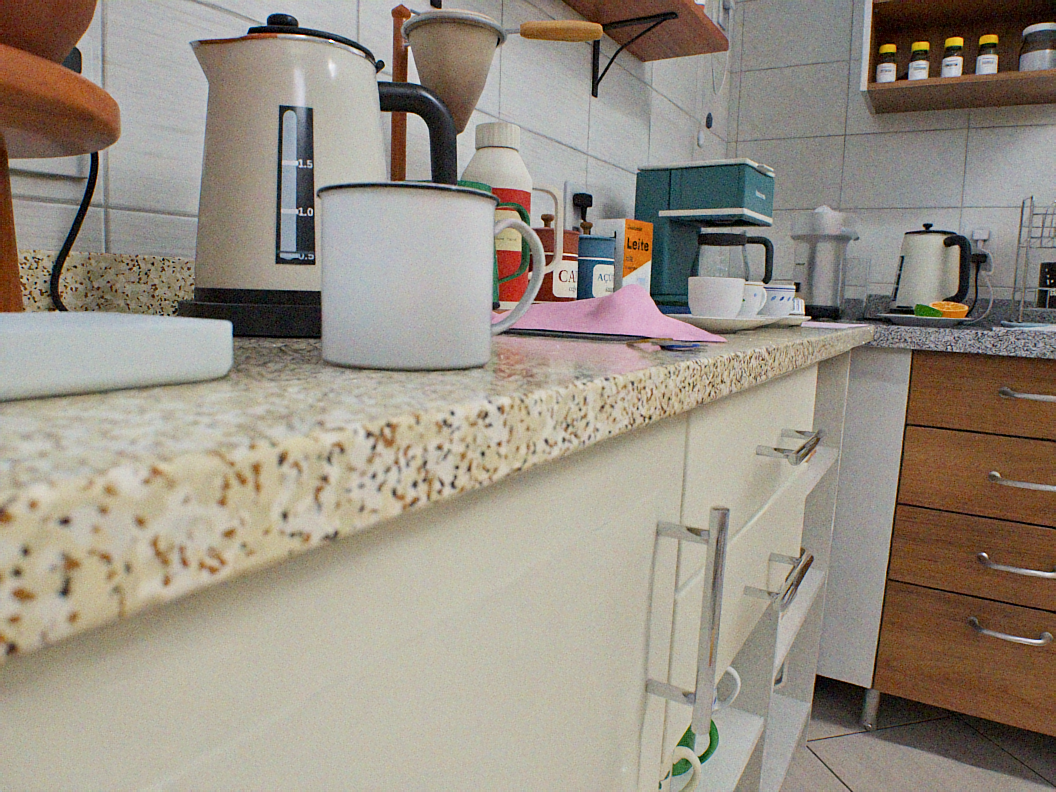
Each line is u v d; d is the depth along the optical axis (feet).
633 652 1.415
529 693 1.049
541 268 1.163
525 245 2.679
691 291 2.538
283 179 1.584
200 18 2.103
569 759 1.202
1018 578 4.244
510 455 0.812
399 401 0.742
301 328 1.584
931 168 5.842
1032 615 4.220
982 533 4.330
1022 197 5.516
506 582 0.962
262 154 1.581
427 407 0.710
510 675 0.994
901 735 4.939
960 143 5.706
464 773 0.916
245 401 0.708
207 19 2.123
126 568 0.433
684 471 1.596
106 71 1.886
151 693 0.524
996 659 4.349
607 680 1.311
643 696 1.499
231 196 1.600
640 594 1.412
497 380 0.946
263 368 0.995
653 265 4.369
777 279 6.621
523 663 1.023
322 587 0.669
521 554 0.989
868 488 4.668
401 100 1.869
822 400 4.519
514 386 0.891
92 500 0.411
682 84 5.581
